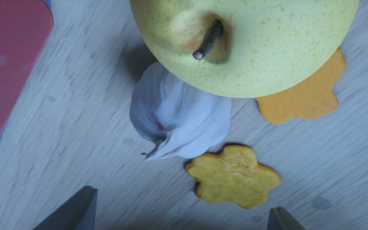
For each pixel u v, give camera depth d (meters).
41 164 0.314
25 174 0.323
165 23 0.147
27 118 0.288
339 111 0.251
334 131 0.261
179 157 0.291
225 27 0.144
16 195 0.340
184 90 0.218
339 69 0.229
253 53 0.139
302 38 0.139
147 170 0.303
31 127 0.293
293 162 0.280
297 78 0.156
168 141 0.218
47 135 0.295
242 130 0.270
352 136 0.261
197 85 0.163
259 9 0.133
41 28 0.234
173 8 0.144
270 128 0.266
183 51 0.150
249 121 0.265
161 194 0.317
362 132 0.258
